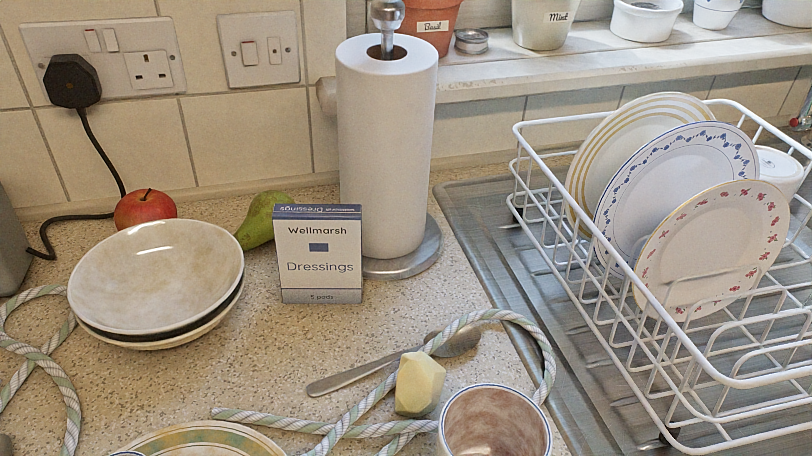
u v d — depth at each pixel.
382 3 0.546
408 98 0.567
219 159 0.769
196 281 0.631
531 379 0.582
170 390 0.560
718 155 0.599
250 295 0.656
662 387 0.586
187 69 0.689
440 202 0.793
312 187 0.815
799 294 0.692
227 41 0.673
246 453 0.493
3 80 0.647
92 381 0.565
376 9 0.548
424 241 0.716
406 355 0.536
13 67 0.641
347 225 0.582
